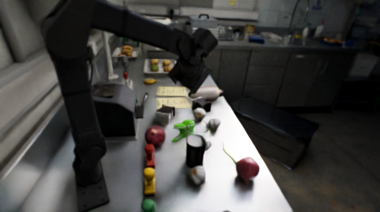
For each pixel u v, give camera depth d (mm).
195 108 925
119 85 771
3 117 435
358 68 2686
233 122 864
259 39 2242
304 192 1680
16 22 539
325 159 2042
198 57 563
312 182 1776
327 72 2483
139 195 536
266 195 559
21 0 563
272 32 2769
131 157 653
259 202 539
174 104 962
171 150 693
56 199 510
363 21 2929
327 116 2796
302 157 2048
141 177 587
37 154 557
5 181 442
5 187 441
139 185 563
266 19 2697
